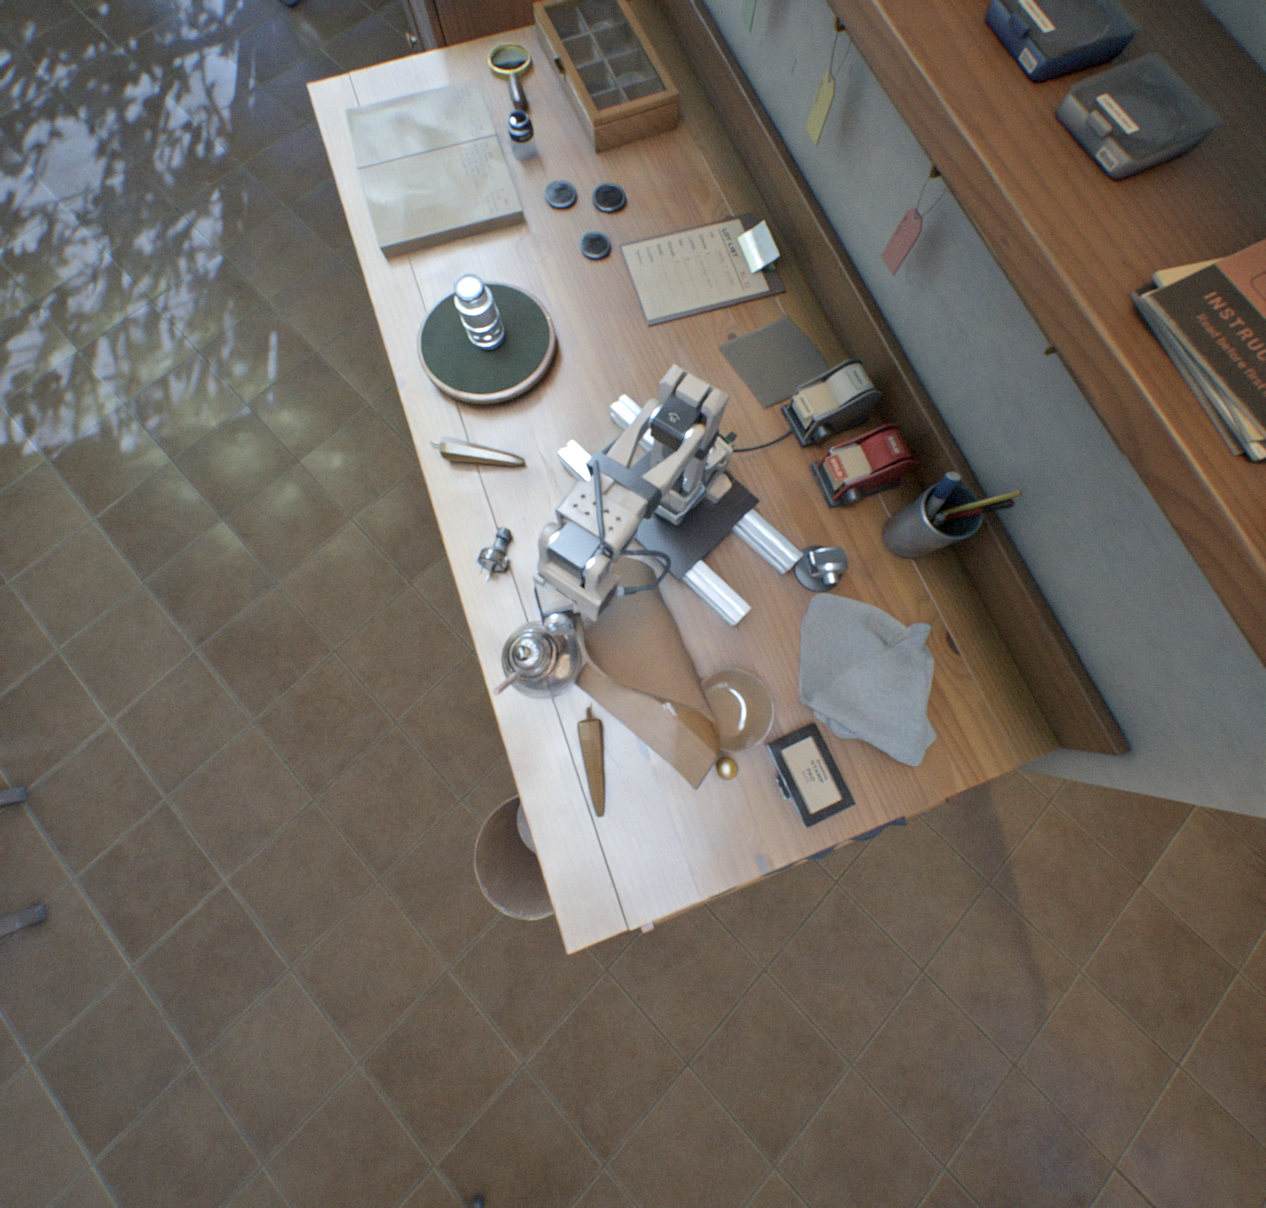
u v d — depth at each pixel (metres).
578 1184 1.103
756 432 0.662
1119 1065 1.156
